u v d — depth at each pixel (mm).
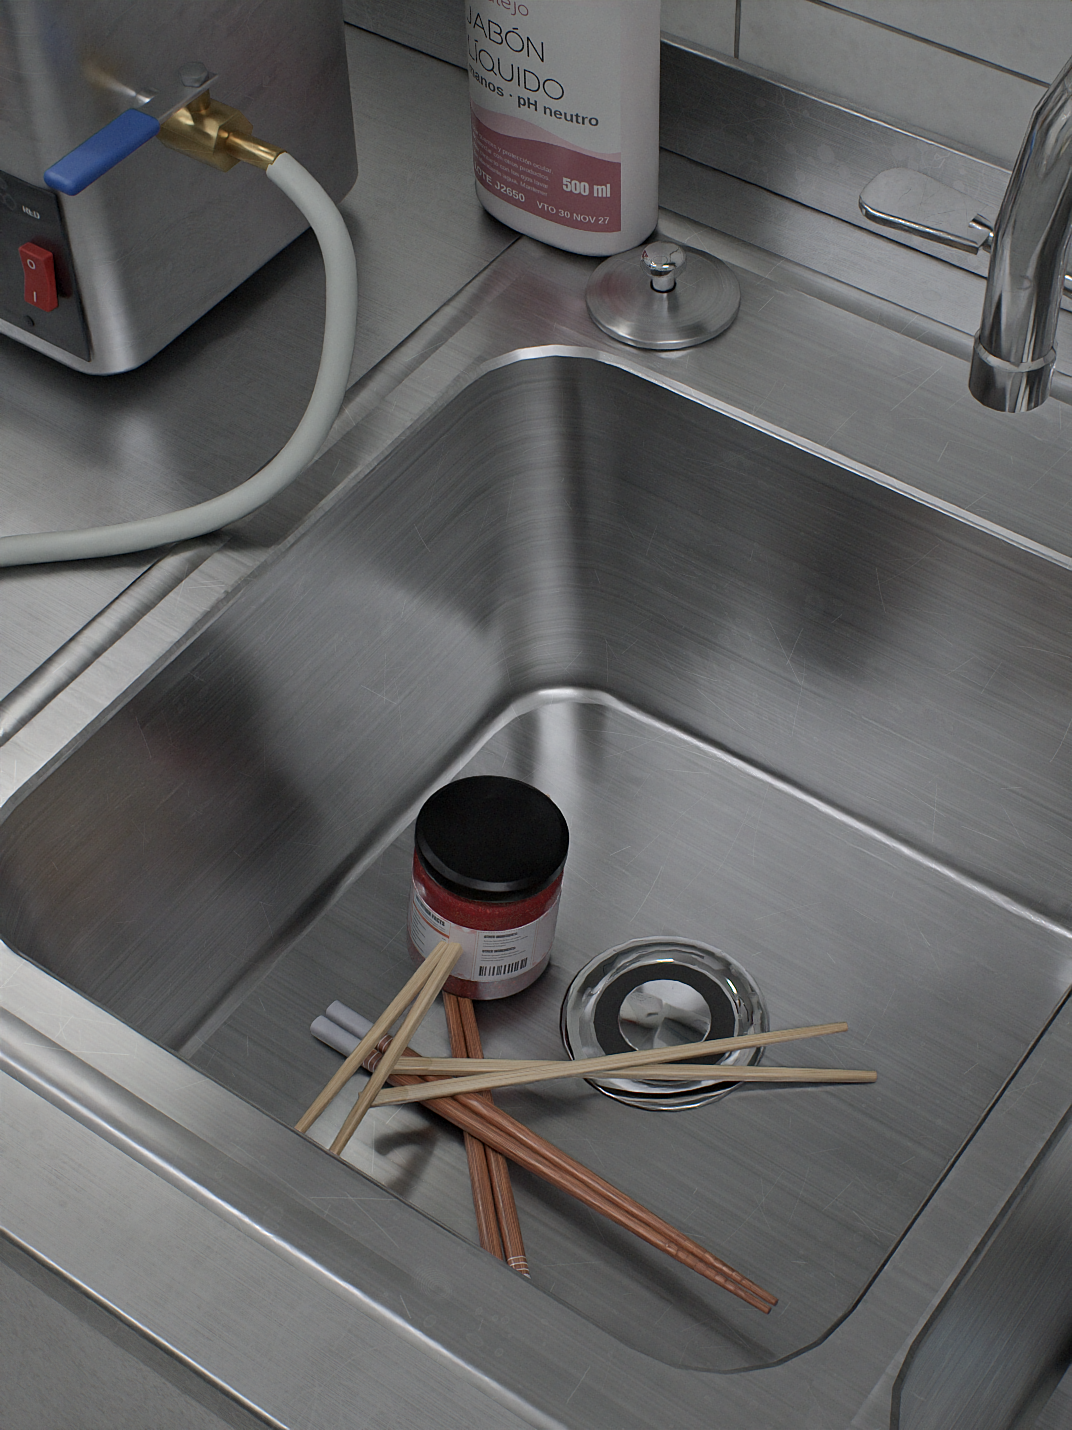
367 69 1187
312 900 1100
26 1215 780
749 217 1102
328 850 1095
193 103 924
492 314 1059
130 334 1010
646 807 1136
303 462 957
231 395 1034
